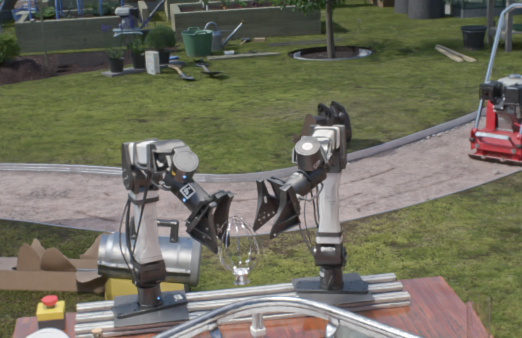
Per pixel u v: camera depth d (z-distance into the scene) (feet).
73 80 34.281
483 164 22.592
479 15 46.043
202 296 8.630
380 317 8.266
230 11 42.148
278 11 42.453
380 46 38.768
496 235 17.483
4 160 24.080
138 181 7.853
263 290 8.702
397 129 25.341
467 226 17.961
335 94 30.072
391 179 21.784
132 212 20.274
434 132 25.491
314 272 16.163
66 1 52.475
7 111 29.745
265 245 17.501
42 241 18.182
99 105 30.066
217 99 30.050
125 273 14.669
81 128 27.086
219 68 35.487
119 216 20.053
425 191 20.827
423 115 26.688
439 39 39.881
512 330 13.755
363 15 48.324
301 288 8.564
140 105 29.758
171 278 14.733
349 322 5.462
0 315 15.005
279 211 7.005
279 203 7.200
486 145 22.590
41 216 20.304
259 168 22.363
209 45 38.248
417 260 16.457
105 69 36.317
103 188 22.079
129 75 34.864
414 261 16.401
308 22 42.786
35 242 16.301
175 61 36.843
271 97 30.003
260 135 25.453
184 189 6.999
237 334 8.068
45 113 29.115
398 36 40.969
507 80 22.650
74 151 24.525
